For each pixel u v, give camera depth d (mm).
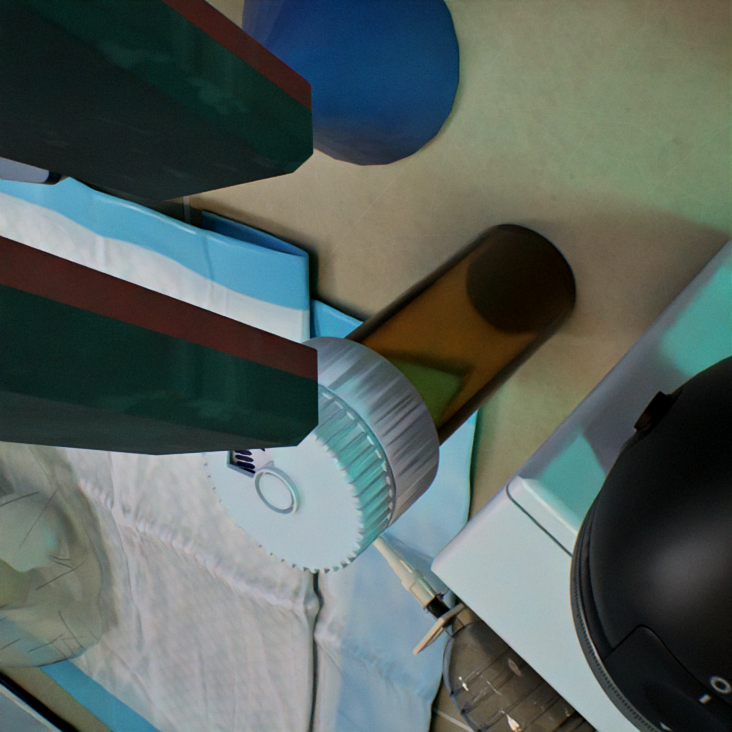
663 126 300
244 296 423
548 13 307
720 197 298
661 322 270
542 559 235
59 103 99
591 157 319
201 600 540
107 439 107
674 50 288
